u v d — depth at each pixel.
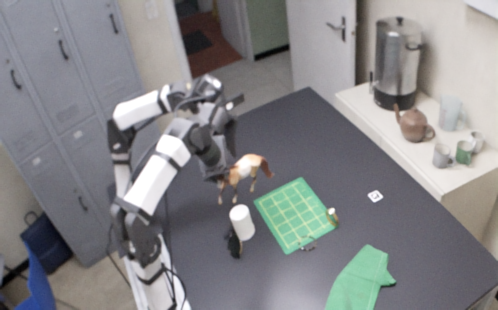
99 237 2.153
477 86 1.626
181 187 1.428
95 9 1.260
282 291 1.198
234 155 1.096
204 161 0.858
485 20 1.382
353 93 1.904
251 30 3.397
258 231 1.318
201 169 0.903
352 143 1.586
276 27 3.540
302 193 1.416
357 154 1.548
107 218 2.112
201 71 3.608
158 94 0.894
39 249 2.023
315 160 1.520
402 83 1.694
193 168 1.487
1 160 1.631
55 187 1.713
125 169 1.032
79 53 1.352
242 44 3.585
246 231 1.271
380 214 1.380
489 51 1.458
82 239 2.063
